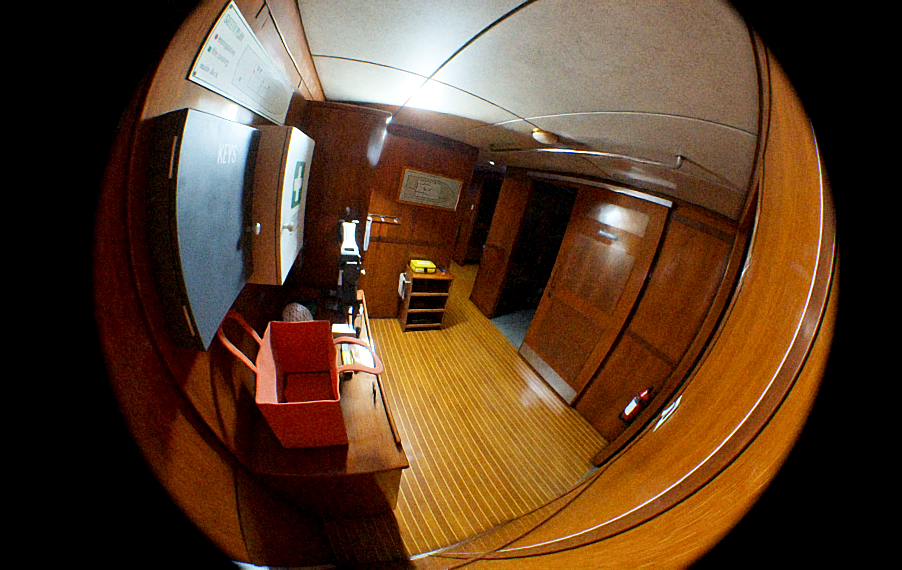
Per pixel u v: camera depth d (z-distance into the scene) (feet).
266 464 0.897
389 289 7.939
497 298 9.973
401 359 6.571
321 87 2.925
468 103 3.375
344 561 0.991
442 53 1.846
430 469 3.525
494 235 10.285
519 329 10.028
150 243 0.281
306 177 2.194
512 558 0.446
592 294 5.838
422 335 8.001
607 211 5.484
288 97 1.604
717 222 2.890
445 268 8.520
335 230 3.540
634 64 1.028
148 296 0.272
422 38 1.555
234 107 0.734
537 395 6.320
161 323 0.352
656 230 4.256
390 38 1.549
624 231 5.053
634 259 4.783
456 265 16.194
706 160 1.644
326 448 1.358
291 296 3.211
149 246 0.279
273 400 1.214
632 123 2.043
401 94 3.365
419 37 1.537
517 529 1.225
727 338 0.694
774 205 0.334
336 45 1.570
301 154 1.714
